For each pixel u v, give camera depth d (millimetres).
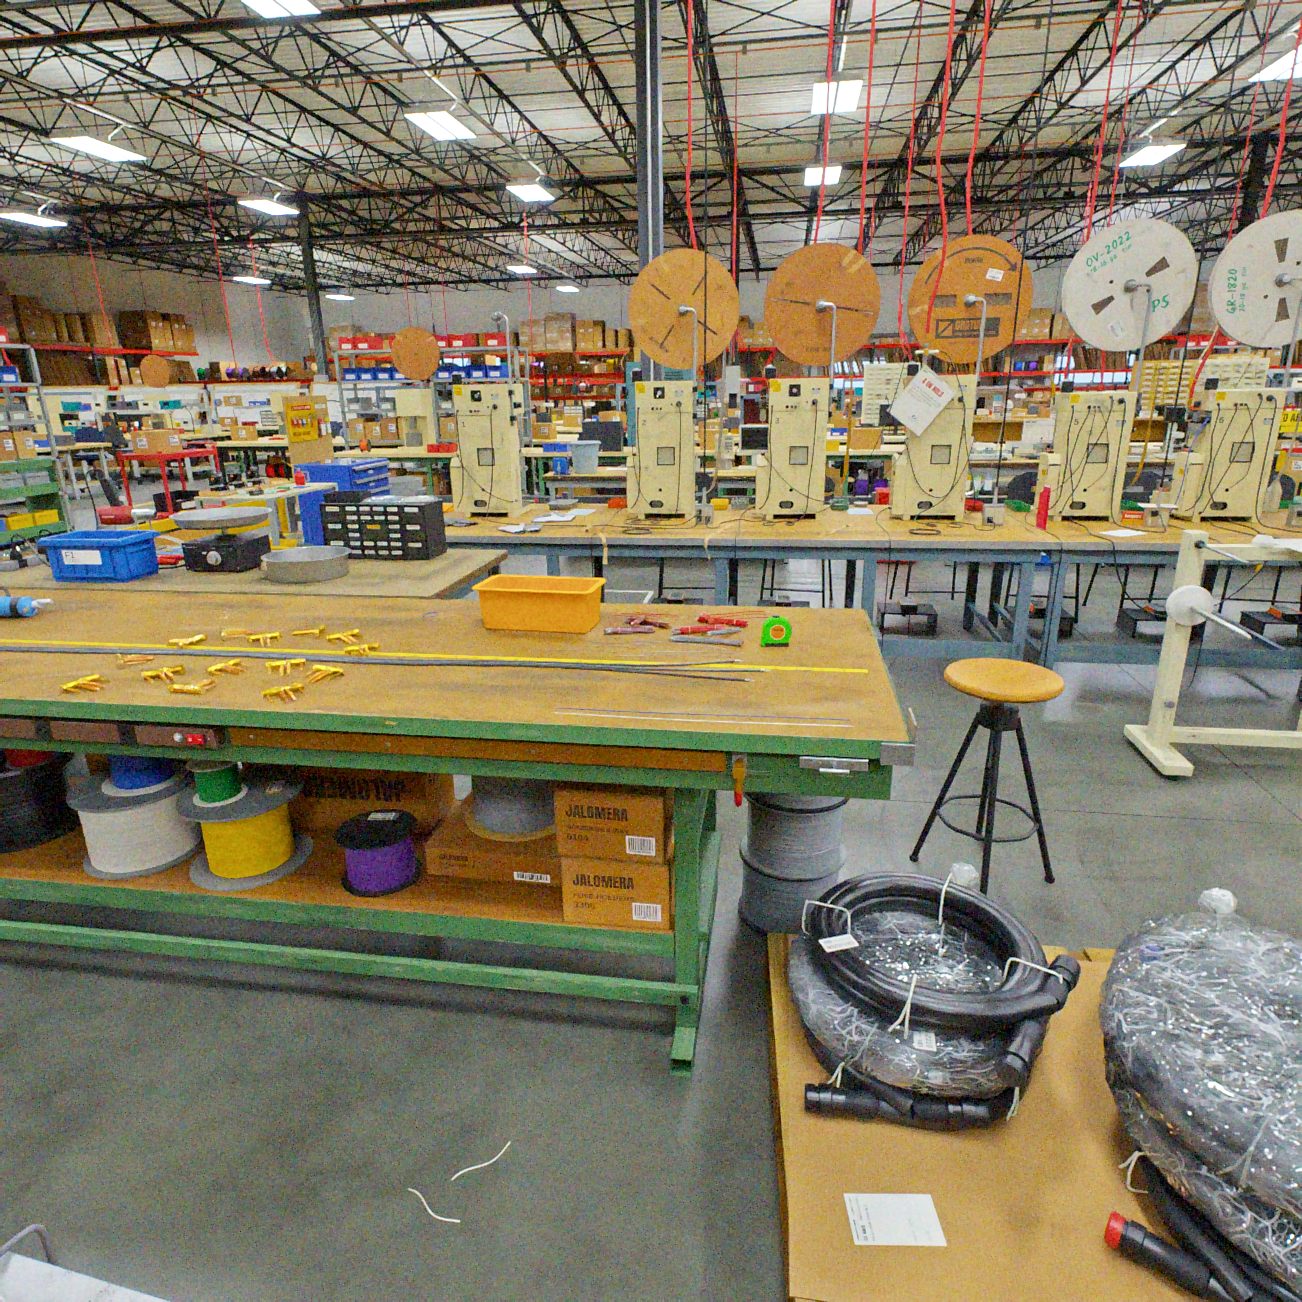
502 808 2116
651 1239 1518
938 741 3584
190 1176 1658
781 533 4219
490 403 4701
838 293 4322
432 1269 1474
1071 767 3323
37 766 2326
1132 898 2483
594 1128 1745
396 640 2108
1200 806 3006
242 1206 1595
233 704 1694
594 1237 1523
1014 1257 1353
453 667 1895
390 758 1688
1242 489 4218
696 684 1758
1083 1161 1516
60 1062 1949
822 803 2203
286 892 2065
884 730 1508
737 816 2992
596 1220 1554
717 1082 1854
